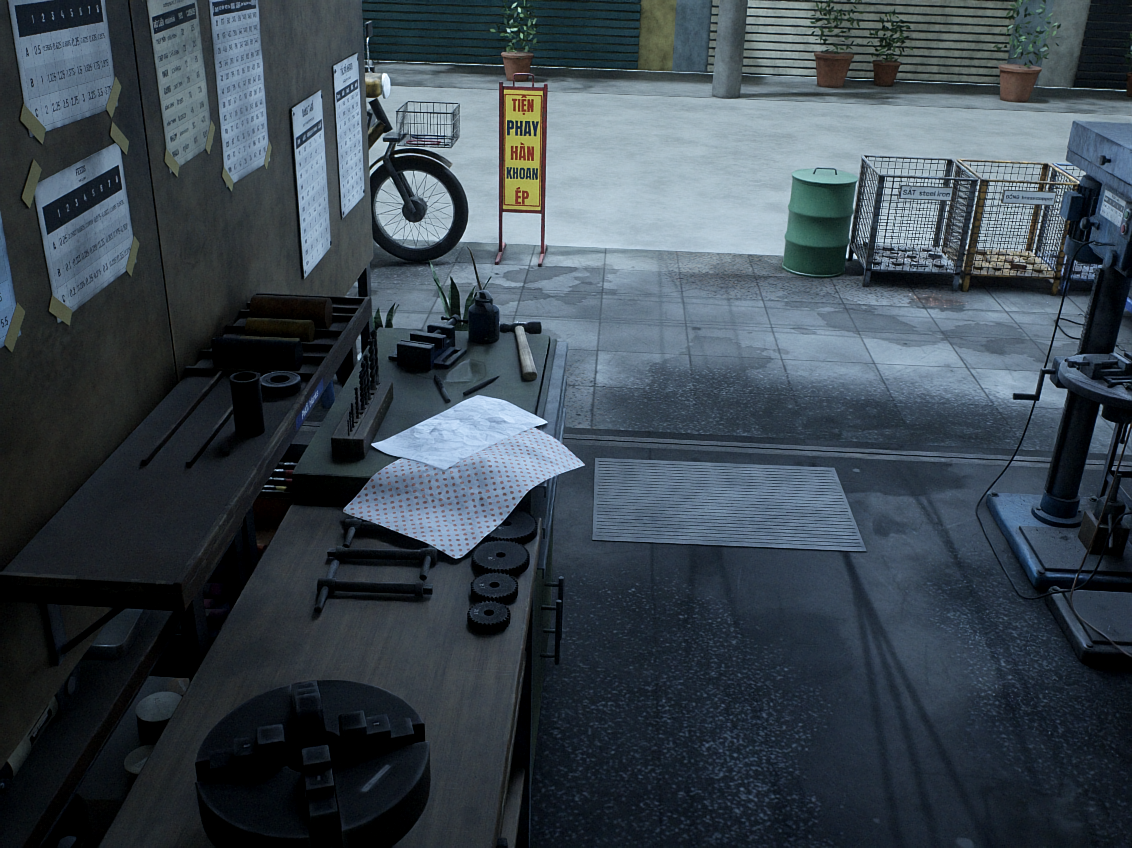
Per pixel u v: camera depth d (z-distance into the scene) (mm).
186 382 1445
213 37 1506
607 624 3045
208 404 1385
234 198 1624
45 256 1092
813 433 4185
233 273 1636
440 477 1965
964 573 3331
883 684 2843
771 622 3076
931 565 3366
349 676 1546
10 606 1059
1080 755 2621
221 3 1529
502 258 6089
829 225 5816
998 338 5178
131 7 1254
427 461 1998
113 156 1227
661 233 6663
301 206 1955
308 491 1985
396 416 2199
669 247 6398
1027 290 5852
